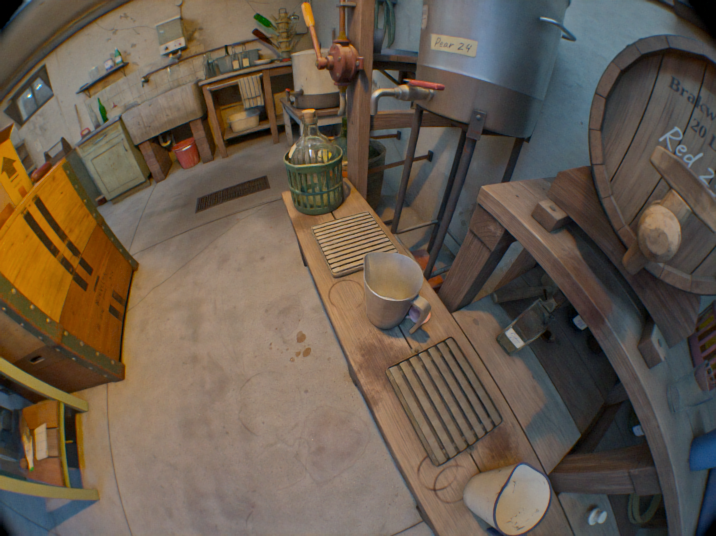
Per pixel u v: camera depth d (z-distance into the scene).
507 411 0.419
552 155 0.539
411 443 0.395
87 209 0.703
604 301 0.219
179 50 1.209
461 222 1.100
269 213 1.433
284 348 0.919
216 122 1.714
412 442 0.396
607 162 0.164
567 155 0.489
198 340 0.914
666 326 0.139
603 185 0.171
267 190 1.594
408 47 0.850
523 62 0.258
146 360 0.824
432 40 0.321
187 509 0.472
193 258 1.206
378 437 0.721
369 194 1.136
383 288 0.574
